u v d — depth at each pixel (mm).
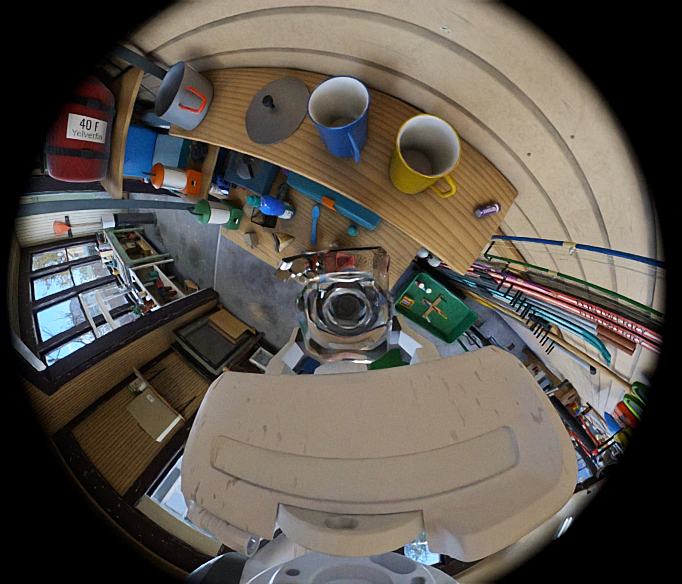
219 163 688
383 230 507
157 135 337
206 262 1830
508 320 1137
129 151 274
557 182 77
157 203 310
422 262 1281
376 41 64
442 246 218
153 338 1109
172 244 1877
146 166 400
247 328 2014
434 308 1148
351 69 117
